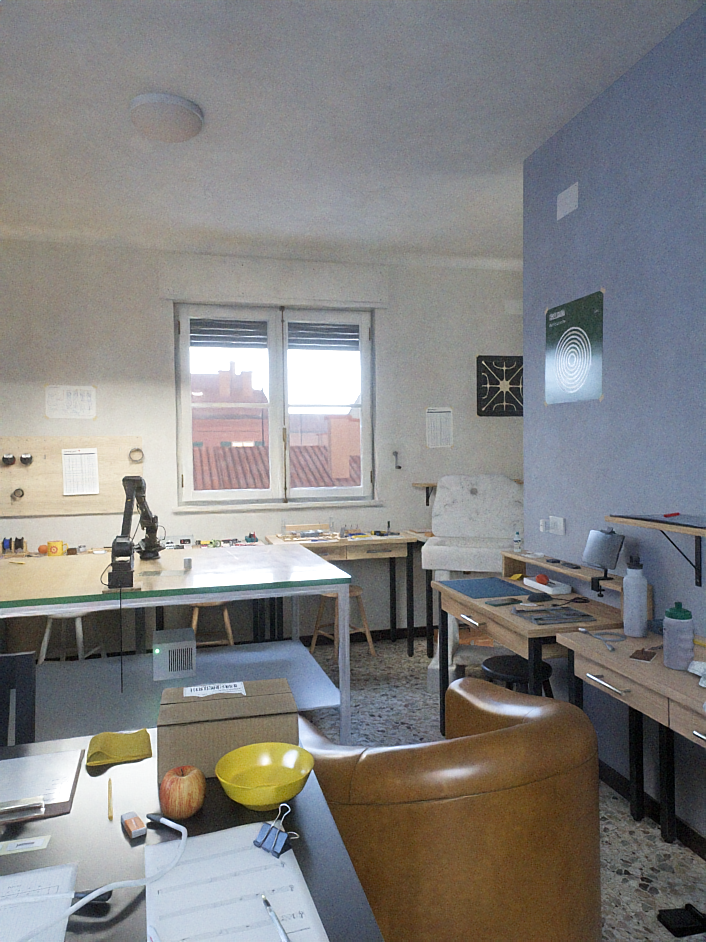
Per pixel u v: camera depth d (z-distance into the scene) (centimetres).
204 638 462.2
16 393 430.0
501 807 144.3
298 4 219.7
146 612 452.4
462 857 143.3
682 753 238.6
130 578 280.3
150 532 353.3
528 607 270.6
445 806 143.0
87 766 131.5
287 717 128.4
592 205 282.5
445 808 143.0
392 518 493.6
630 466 261.3
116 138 309.1
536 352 327.3
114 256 442.4
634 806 252.2
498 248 479.8
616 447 269.3
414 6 221.4
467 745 147.7
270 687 141.1
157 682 339.7
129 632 450.0
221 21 227.8
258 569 324.4
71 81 263.3
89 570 329.5
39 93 271.9
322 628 482.4
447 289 500.0
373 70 256.7
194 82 263.7
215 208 395.4
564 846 151.8
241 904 90.8
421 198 383.7
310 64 252.4
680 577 236.9
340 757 155.8
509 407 514.6
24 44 240.6
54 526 437.1
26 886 95.9
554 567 288.4
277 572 315.4
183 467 458.8
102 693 325.8
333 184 362.2
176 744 124.2
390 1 218.9
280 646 398.8
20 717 153.4
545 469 321.2
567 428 302.5
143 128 283.3
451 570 386.6
